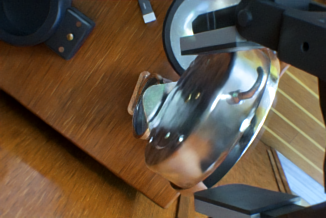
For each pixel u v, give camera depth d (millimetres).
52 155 599
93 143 592
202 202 182
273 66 195
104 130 587
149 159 212
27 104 586
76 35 538
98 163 664
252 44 157
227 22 163
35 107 586
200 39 171
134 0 546
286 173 1526
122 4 548
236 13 150
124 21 553
